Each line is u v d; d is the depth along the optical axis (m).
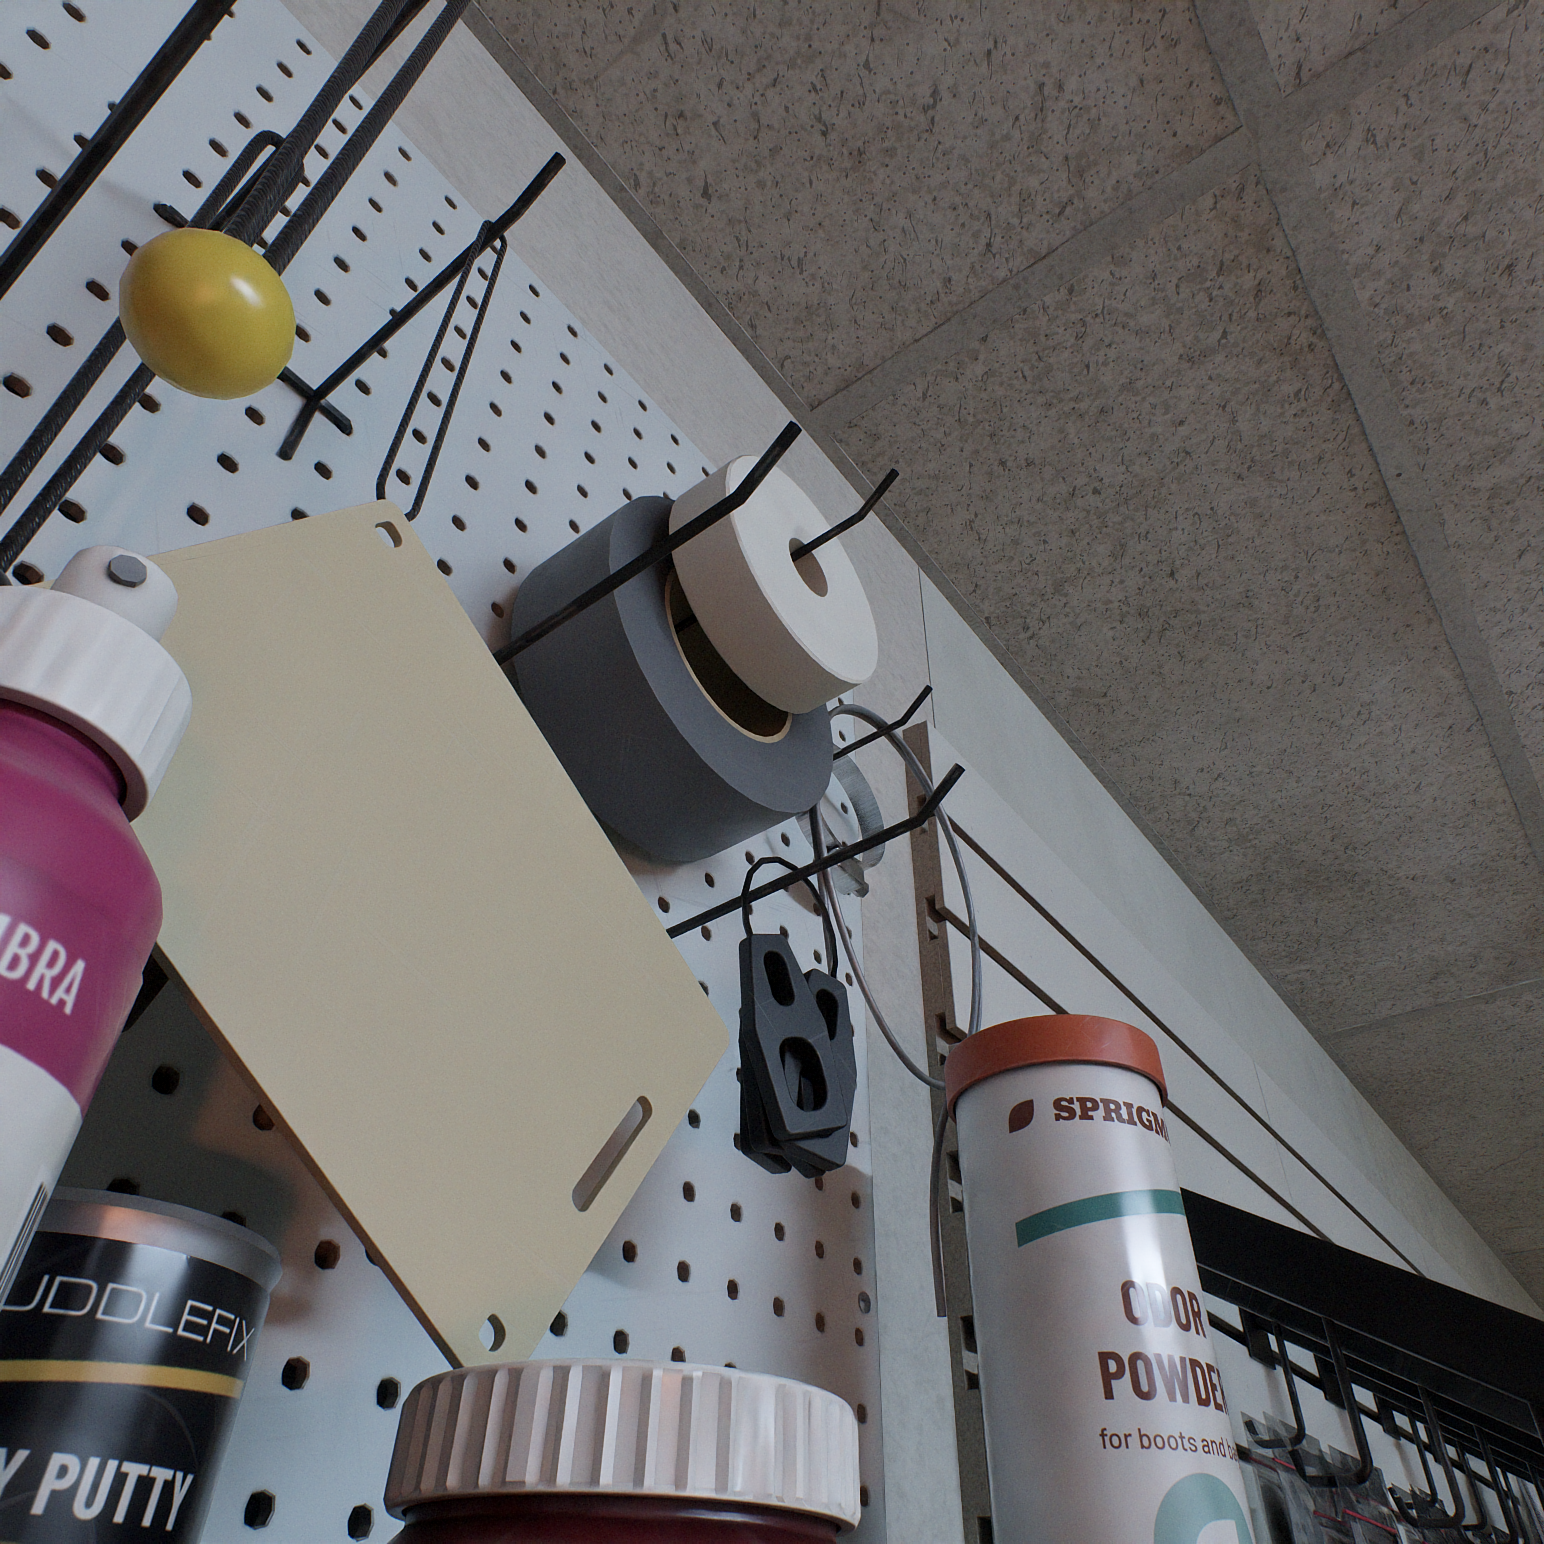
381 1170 0.180
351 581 0.225
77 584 0.137
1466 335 0.749
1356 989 1.439
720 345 0.742
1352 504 0.856
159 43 0.378
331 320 0.395
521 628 0.384
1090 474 0.840
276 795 0.191
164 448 0.314
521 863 0.233
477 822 0.228
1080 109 0.647
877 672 0.744
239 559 0.204
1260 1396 0.748
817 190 0.685
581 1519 0.139
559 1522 0.139
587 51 0.629
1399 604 0.933
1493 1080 1.639
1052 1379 0.316
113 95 0.351
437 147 0.541
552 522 0.459
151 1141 0.240
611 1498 0.141
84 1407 0.137
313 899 0.189
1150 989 0.911
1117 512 0.866
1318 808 1.148
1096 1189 0.345
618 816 0.383
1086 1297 0.325
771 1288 0.385
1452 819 1.158
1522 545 0.883
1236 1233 0.536
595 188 0.675
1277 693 1.019
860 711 0.514
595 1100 0.224
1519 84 0.632
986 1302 0.347
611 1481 0.140
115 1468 0.136
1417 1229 1.624
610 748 0.368
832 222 0.699
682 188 0.685
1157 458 0.828
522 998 0.219
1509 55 0.621
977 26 0.616
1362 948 1.360
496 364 0.471
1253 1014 1.284
